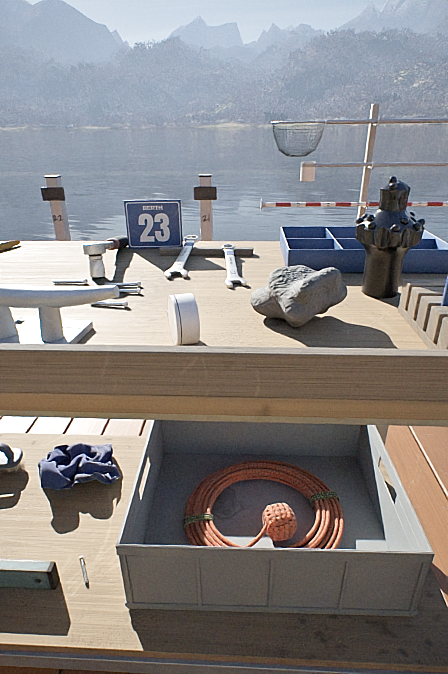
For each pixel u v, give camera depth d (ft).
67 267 2.792
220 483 3.351
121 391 1.448
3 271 2.730
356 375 1.374
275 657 2.356
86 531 3.106
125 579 2.480
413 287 1.894
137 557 2.394
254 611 2.565
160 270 2.710
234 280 2.446
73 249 3.205
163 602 2.559
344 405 1.426
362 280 2.302
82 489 3.467
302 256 2.577
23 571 2.650
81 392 1.459
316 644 2.413
